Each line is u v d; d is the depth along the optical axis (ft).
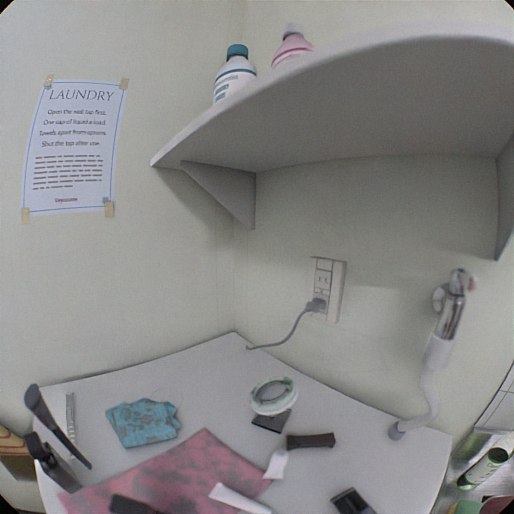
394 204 0.911
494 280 0.548
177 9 0.954
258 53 1.403
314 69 0.355
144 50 0.971
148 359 1.458
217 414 0.933
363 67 0.310
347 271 1.154
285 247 1.485
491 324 0.546
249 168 1.455
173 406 0.929
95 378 0.994
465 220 0.649
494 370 0.486
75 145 0.886
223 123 0.691
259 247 1.684
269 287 1.648
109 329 1.225
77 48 0.596
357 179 1.040
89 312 1.116
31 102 0.539
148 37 0.937
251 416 0.935
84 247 1.064
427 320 0.818
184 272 1.624
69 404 0.691
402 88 0.342
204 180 1.305
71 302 1.019
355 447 0.670
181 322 1.654
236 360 1.446
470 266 0.646
